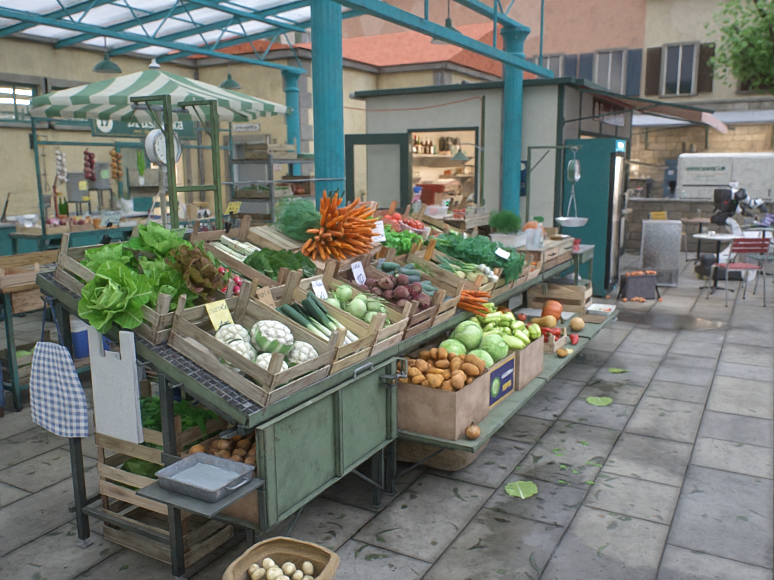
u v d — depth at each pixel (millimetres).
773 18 18959
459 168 11747
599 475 3623
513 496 3401
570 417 4453
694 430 4222
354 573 2770
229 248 3525
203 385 2430
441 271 4122
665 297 8399
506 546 2957
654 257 9080
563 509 3269
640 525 3120
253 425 2367
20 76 11156
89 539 3037
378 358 3109
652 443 4031
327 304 3121
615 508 3275
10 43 10992
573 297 5835
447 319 3768
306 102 13509
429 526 3125
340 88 4795
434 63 14963
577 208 8331
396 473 3664
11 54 11021
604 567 2798
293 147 7183
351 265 3601
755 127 17966
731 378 5232
